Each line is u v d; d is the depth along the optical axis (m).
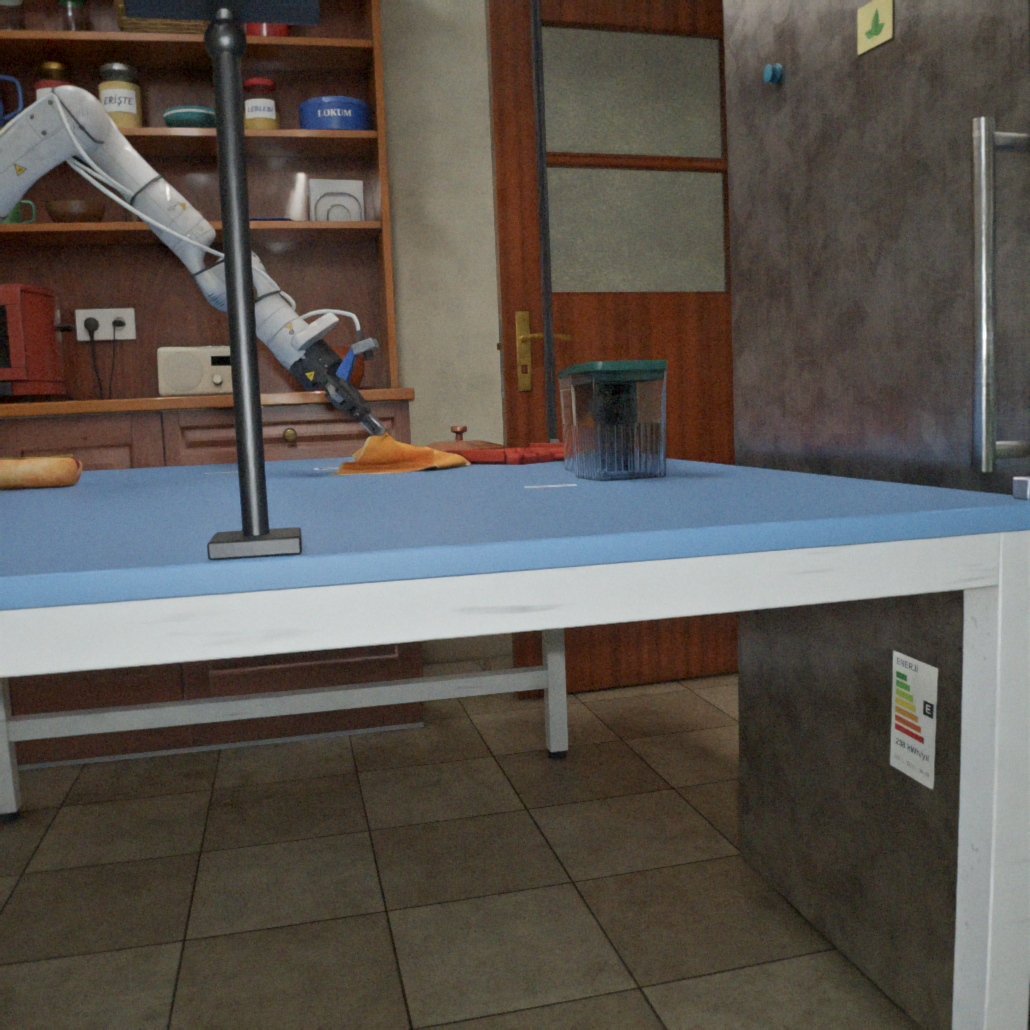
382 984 1.387
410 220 2.793
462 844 1.841
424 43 2.753
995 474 0.986
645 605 0.680
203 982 1.405
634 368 1.122
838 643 1.301
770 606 0.702
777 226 1.385
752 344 1.485
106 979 1.417
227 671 2.364
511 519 0.775
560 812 1.970
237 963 1.454
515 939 1.496
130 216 2.487
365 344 1.477
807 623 1.378
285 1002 1.350
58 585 0.584
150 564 0.606
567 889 1.648
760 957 1.414
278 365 2.731
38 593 0.582
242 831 1.935
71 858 1.831
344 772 2.243
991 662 0.759
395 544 0.654
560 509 0.837
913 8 1.053
